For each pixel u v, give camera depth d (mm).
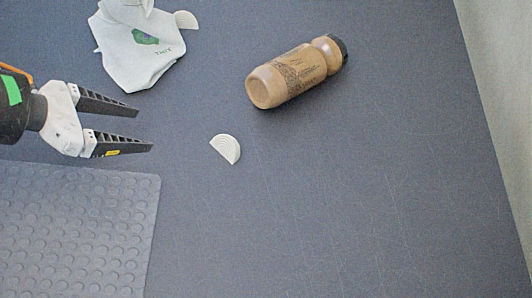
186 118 1457
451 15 1714
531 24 1666
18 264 1228
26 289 1202
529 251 1647
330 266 1277
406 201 1375
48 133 1201
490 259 1311
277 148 1429
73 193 1324
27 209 1296
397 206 1367
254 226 1315
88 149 1215
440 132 1488
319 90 1533
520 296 1270
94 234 1275
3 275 1214
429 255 1306
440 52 1634
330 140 1452
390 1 1728
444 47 1645
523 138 1691
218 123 1456
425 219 1354
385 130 1479
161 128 1437
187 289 1228
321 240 1308
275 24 1647
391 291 1256
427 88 1561
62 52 1542
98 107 1306
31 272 1221
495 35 1855
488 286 1277
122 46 1552
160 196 1338
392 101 1530
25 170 1346
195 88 1508
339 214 1345
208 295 1225
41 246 1253
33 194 1316
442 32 1675
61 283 1213
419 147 1459
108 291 1211
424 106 1528
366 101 1524
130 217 1302
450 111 1526
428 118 1509
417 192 1390
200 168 1384
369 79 1564
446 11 1722
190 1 1672
